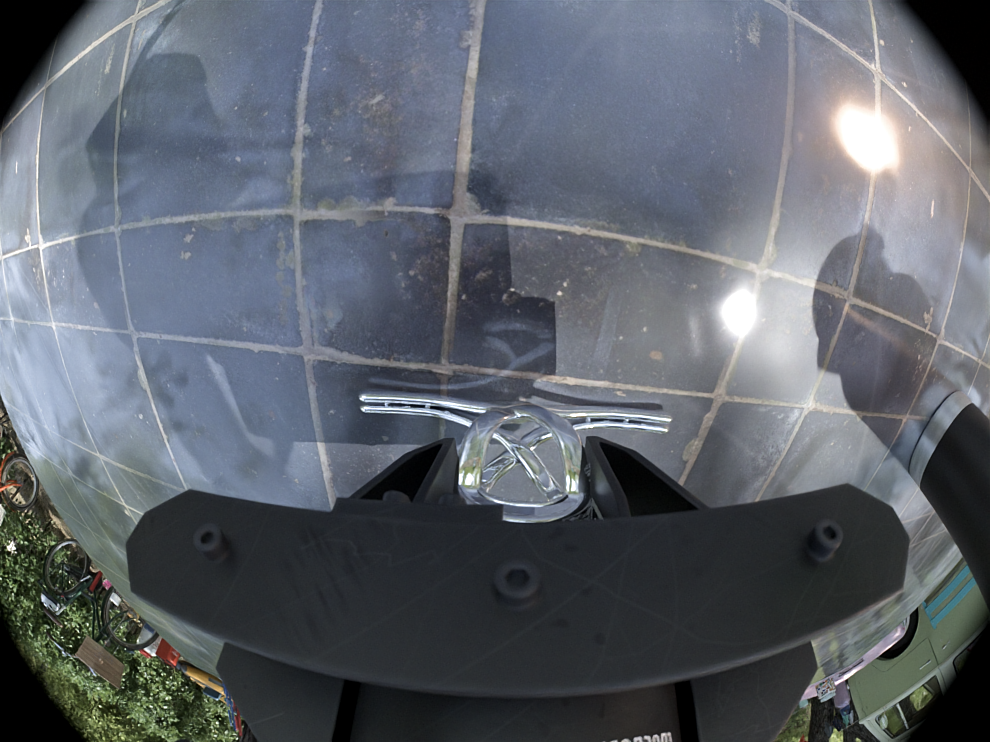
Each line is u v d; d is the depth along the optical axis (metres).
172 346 0.136
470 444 0.106
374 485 0.093
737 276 0.117
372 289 0.124
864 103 0.077
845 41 0.065
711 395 0.139
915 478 0.154
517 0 0.080
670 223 0.111
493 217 0.113
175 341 0.135
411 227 0.115
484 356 0.134
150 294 0.125
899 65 0.060
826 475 0.160
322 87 0.093
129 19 0.061
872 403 0.138
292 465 0.163
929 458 0.137
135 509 0.204
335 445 0.156
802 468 0.157
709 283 0.119
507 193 0.109
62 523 1.991
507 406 0.127
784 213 0.104
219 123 0.095
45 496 1.869
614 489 0.078
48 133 0.077
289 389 0.144
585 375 0.136
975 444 0.100
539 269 0.120
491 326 0.129
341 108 0.097
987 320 0.106
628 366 0.134
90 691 1.585
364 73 0.091
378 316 0.129
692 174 0.103
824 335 0.124
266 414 0.150
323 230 0.115
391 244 0.117
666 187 0.105
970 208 0.080
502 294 0.124
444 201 0.111
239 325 0.131
